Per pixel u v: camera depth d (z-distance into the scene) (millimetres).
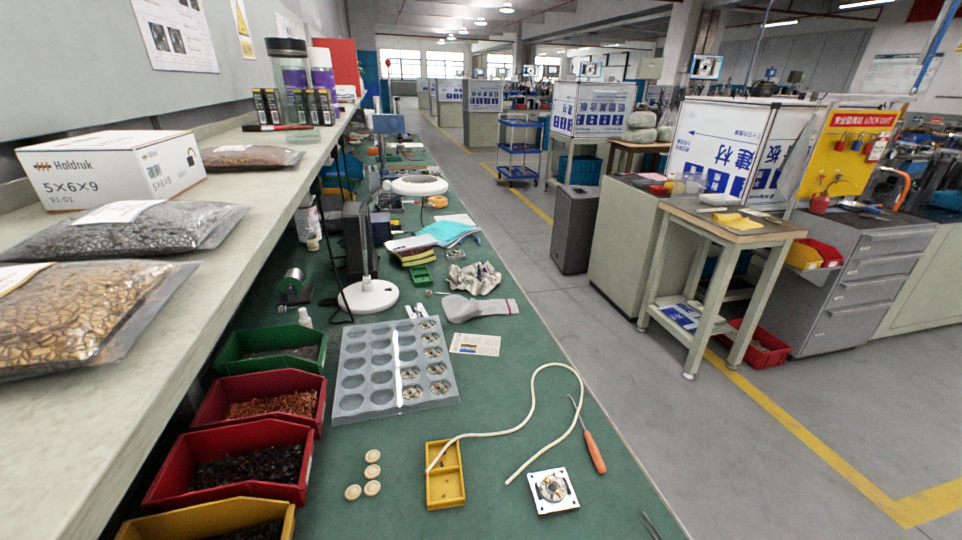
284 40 667
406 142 3478
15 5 384
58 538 115
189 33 742
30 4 402
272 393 684
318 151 690
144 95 582
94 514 128
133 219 284
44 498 124
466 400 714
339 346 845
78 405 159
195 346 201
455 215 1672
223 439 565
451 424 664
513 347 860
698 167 2286
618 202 2295
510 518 525
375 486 554
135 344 195
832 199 2195
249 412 644
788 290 1997
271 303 994
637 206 2123
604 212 2456
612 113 4186
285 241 1361
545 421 676
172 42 676
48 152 340
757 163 1917
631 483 576
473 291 1060
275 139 799
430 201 1742
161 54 637
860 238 1683
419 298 1038
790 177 1747
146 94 587
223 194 434
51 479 130
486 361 815
